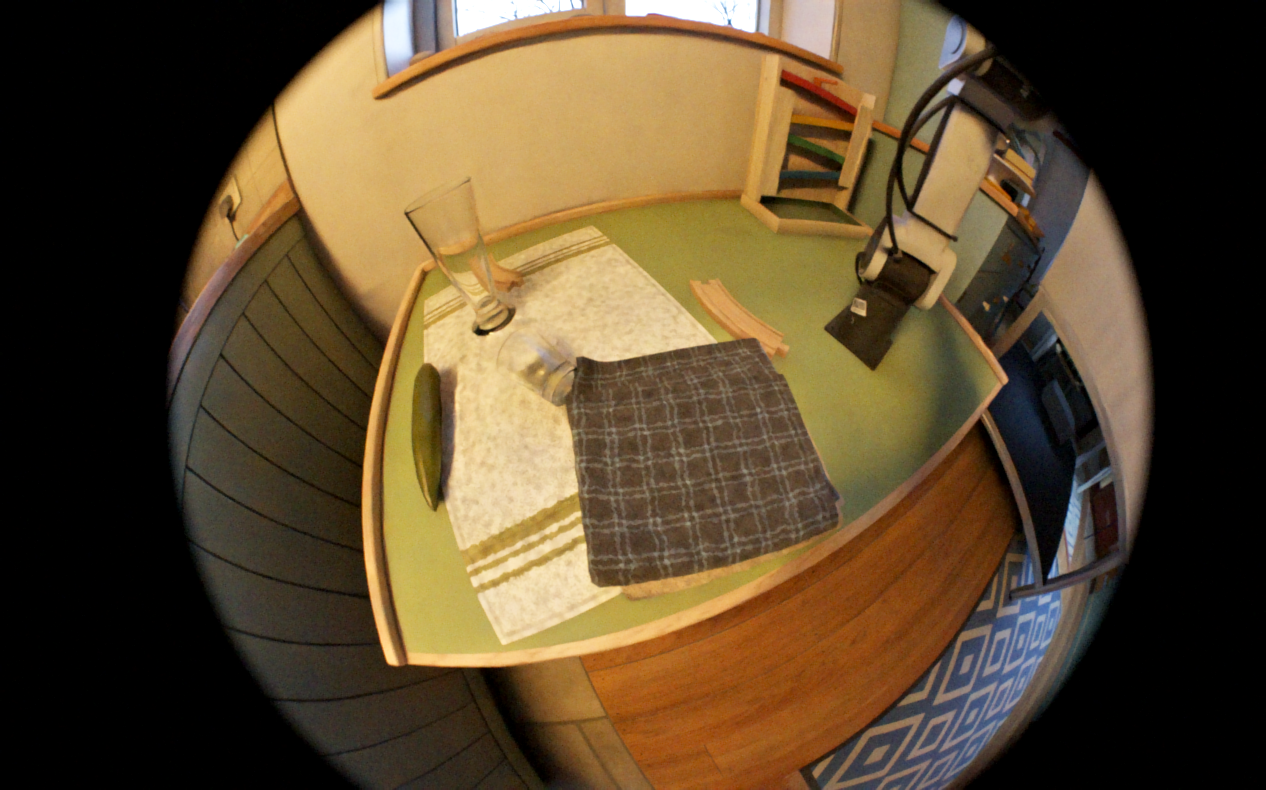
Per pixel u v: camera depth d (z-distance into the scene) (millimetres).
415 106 180
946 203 136
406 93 145
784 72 248
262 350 144
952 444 266
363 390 439
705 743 415
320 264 277
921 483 780
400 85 119
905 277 224
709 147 472
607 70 274
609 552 179
